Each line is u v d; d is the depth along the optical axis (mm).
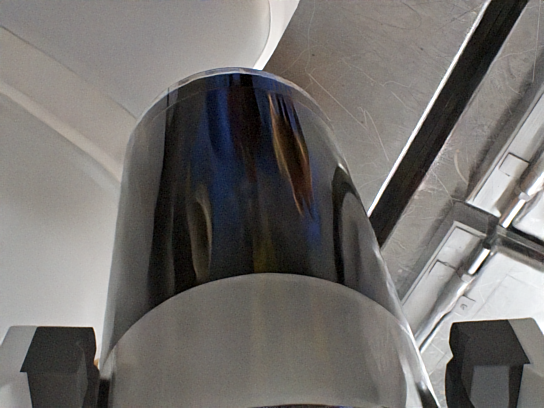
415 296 684
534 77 572
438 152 631
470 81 622
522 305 656
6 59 327
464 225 633
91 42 362
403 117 618
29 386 136
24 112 314
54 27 356
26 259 316
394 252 695
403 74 597
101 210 323
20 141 313
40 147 316
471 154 622
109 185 323
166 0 412
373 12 574
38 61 336
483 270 645
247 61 463
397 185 863
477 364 137
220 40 428
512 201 599
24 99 316
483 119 602
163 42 391
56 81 335
